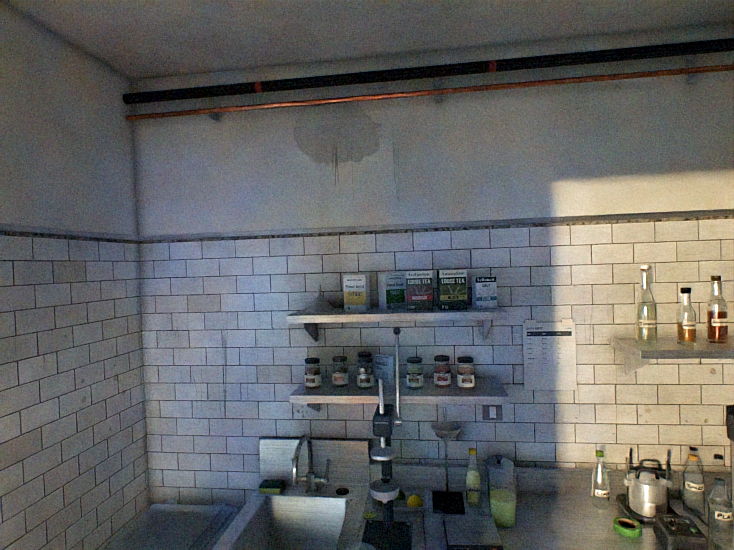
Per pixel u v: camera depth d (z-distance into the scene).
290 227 1.986
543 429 1.863
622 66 1.787
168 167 2.056
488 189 1.868
